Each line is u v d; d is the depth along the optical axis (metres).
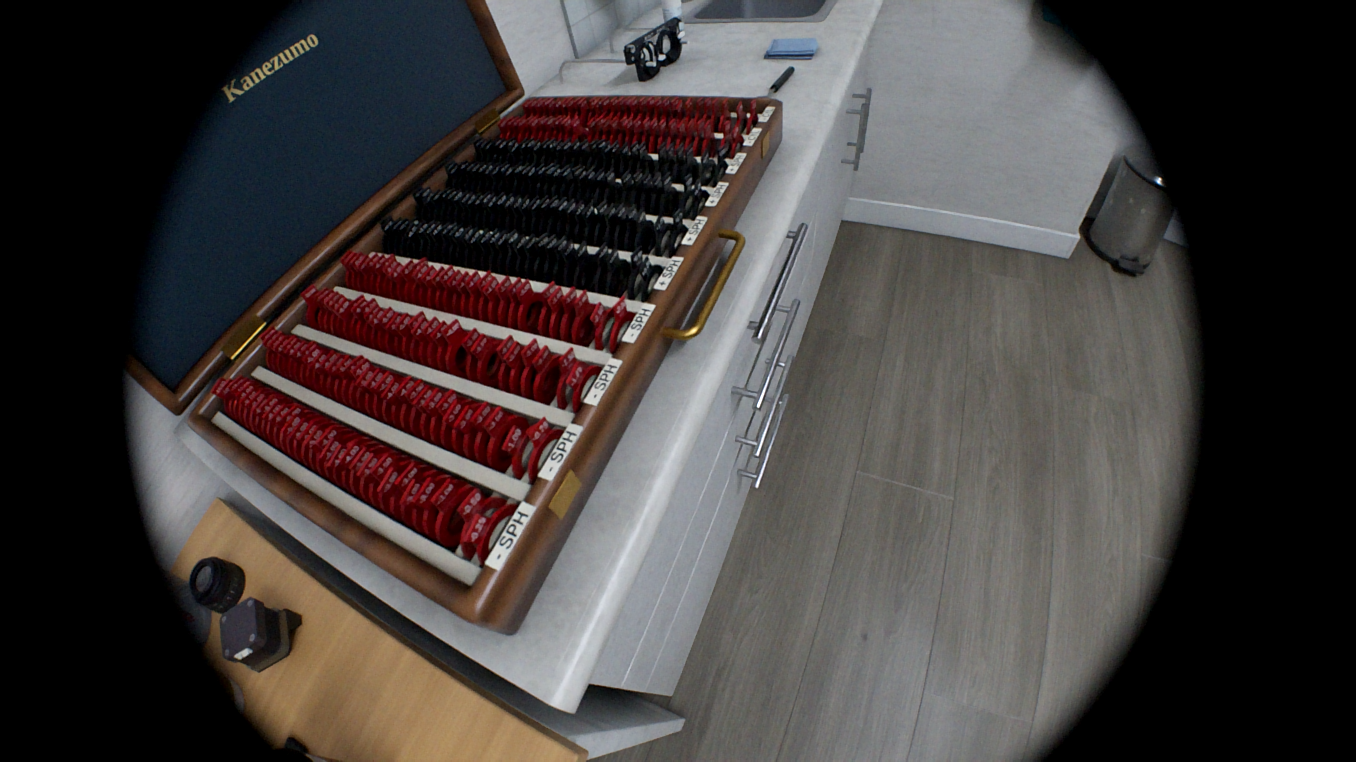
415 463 0.288
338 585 0.412
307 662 0.330
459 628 0.259
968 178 1.421
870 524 1.060
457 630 0.259
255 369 0.378
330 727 0.298
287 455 0.343
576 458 0.267
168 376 0.335
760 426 0.926
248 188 0.368
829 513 1.092
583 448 0.272
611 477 0.304
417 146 0.510
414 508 0.256
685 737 0.864
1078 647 0.818
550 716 0.349
